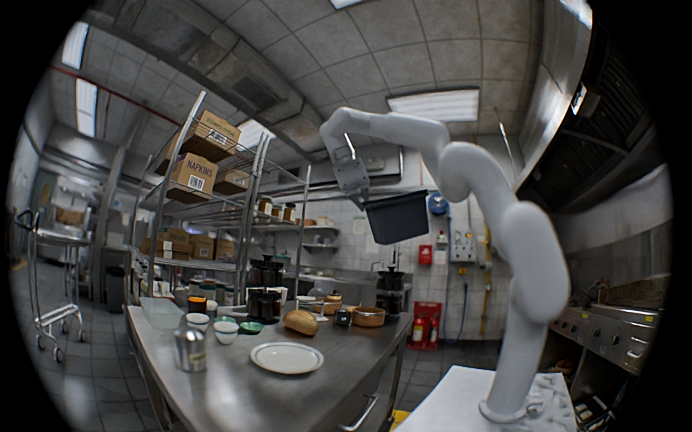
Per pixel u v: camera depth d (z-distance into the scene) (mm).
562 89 710
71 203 1706
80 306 969
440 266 2692
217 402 219
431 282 2707
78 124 1393
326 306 1020
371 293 2404
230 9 989
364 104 2523
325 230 3677
